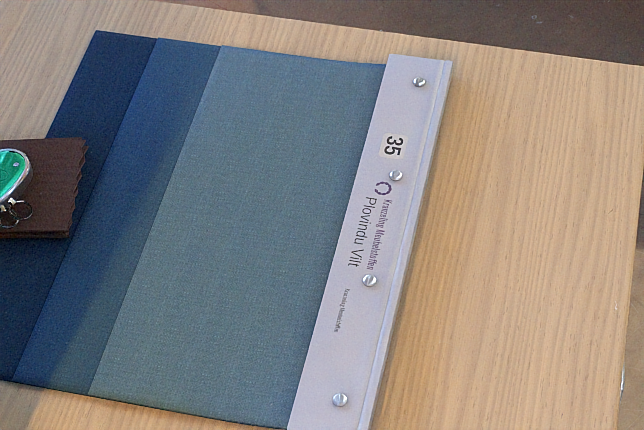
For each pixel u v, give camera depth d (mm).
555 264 1037
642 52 2431
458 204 1077
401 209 1054
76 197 1093
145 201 1086
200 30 1212
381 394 970
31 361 994
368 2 2537
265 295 1022
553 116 1133
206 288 1028
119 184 1098
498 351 989
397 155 1089
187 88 1163
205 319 1010
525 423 951
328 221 1061
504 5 2520
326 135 1120
